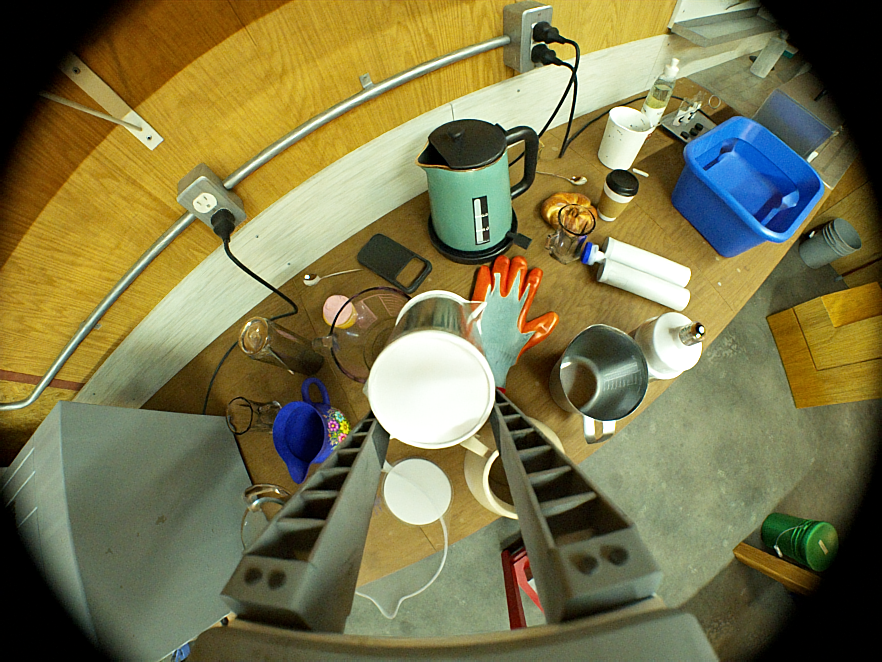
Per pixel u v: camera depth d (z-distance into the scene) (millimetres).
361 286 575
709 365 1173
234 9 195
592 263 487
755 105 583
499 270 518
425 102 440
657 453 1114
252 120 317
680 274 434
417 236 588
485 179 375
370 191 544
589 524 65
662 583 915
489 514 417
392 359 122
